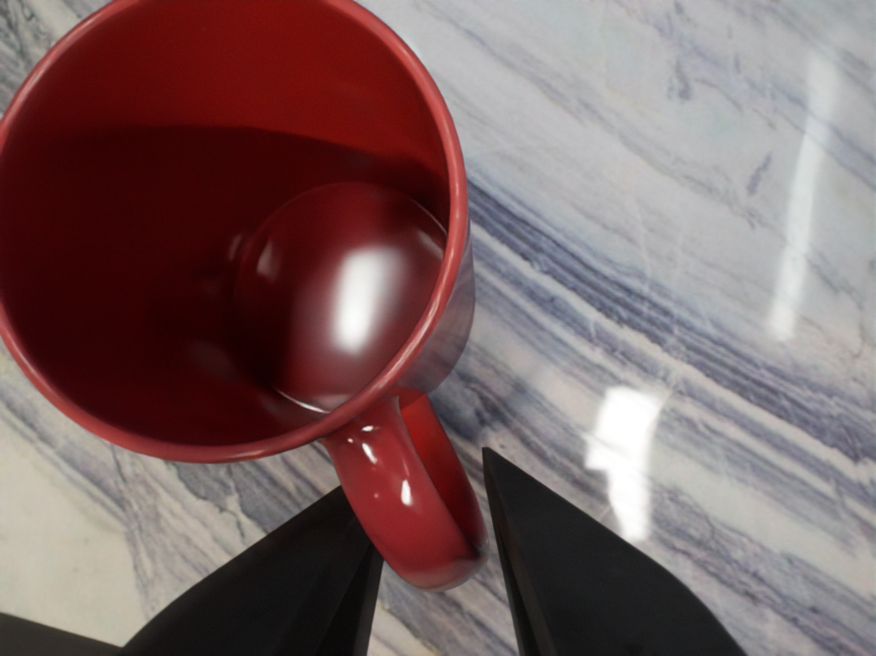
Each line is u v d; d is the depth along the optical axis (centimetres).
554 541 8.7
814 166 18.1
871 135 18.1
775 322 17.8
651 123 18.6
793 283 17.9
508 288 18.5
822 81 18.3
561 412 18.1
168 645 7.1
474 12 19.4
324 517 10.2
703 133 18.5
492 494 11.8
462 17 19.5
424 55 19.4
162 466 18.9
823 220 18.0
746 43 18.6
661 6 19.0
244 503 18.6
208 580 8.4
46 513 19.1
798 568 17.1
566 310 18.3
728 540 17.4
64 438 19.2
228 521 18.6
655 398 17.9
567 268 18.4
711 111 18.5
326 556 8.9
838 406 17.4
